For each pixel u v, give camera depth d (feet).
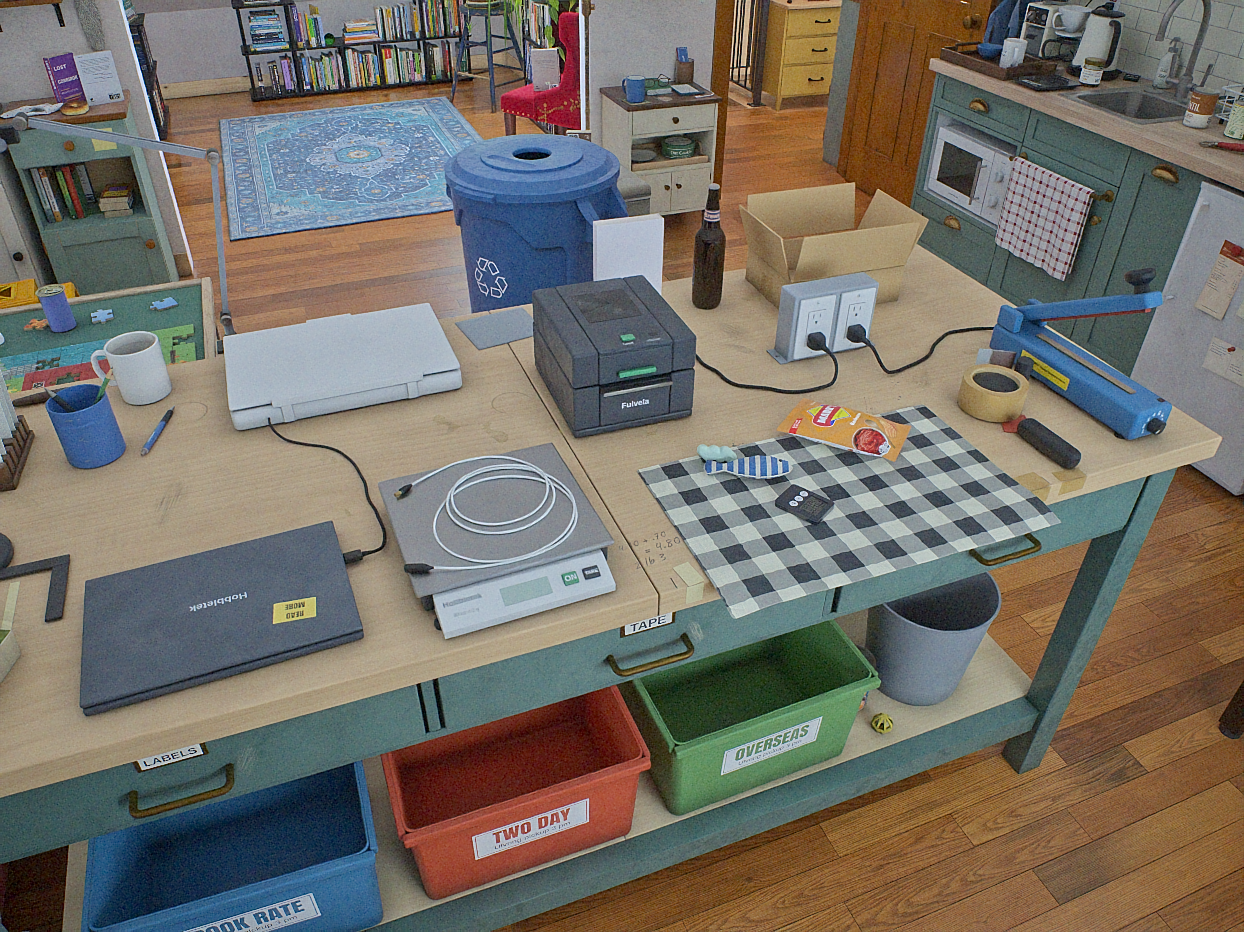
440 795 5.623
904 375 5.260
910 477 4.465
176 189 16.035
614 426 4.739
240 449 4.633
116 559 3.965
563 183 9.407
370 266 13.423
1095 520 4.966
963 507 4.276
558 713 5.982
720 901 5.779
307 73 20.661
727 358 5.400
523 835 4.985
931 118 12.095
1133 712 6.978
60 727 3.247
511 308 5.900
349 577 3.889
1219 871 5.920
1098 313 4.794
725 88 14.576
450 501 4.082
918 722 6.105
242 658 3.423
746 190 16.060
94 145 10.838
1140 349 9.812
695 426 4.824
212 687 3.405
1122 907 5.732
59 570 3.877
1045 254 10.555
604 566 3.832
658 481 4.432
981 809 6.309
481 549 3.827
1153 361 9.538
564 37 13.985
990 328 5.672
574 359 4.428
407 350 5.143
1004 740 6.774
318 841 5.363
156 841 5.286
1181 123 9.497
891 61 14.588
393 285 12.912
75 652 3.533
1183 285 9.015
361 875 4.608
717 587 3.843
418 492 4.132
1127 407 4.669
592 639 3.984
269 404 4.755
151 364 4.866
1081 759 6.636
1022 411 4.964
